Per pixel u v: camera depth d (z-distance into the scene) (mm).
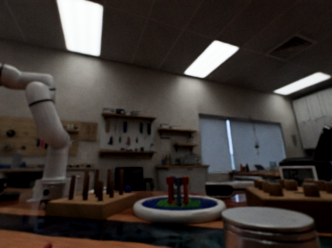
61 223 376
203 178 3025
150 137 3432
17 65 2900
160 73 3944
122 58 3510
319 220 303
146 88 3707
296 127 5312
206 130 4113
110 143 3116
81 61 3329
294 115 5435
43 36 2895
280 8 2458
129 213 449
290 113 5384
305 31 2888
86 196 458
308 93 5373
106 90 3364
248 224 125
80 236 301
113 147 3118
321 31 2895
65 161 741
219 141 4173
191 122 3911
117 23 2663
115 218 406
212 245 257
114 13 2491
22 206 560
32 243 275
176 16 2558
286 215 143
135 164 3202
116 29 2777
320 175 1850
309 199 317
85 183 465
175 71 4018
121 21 2628
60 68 3148
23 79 754
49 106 673
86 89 3225
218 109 4316
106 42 3058
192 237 288
